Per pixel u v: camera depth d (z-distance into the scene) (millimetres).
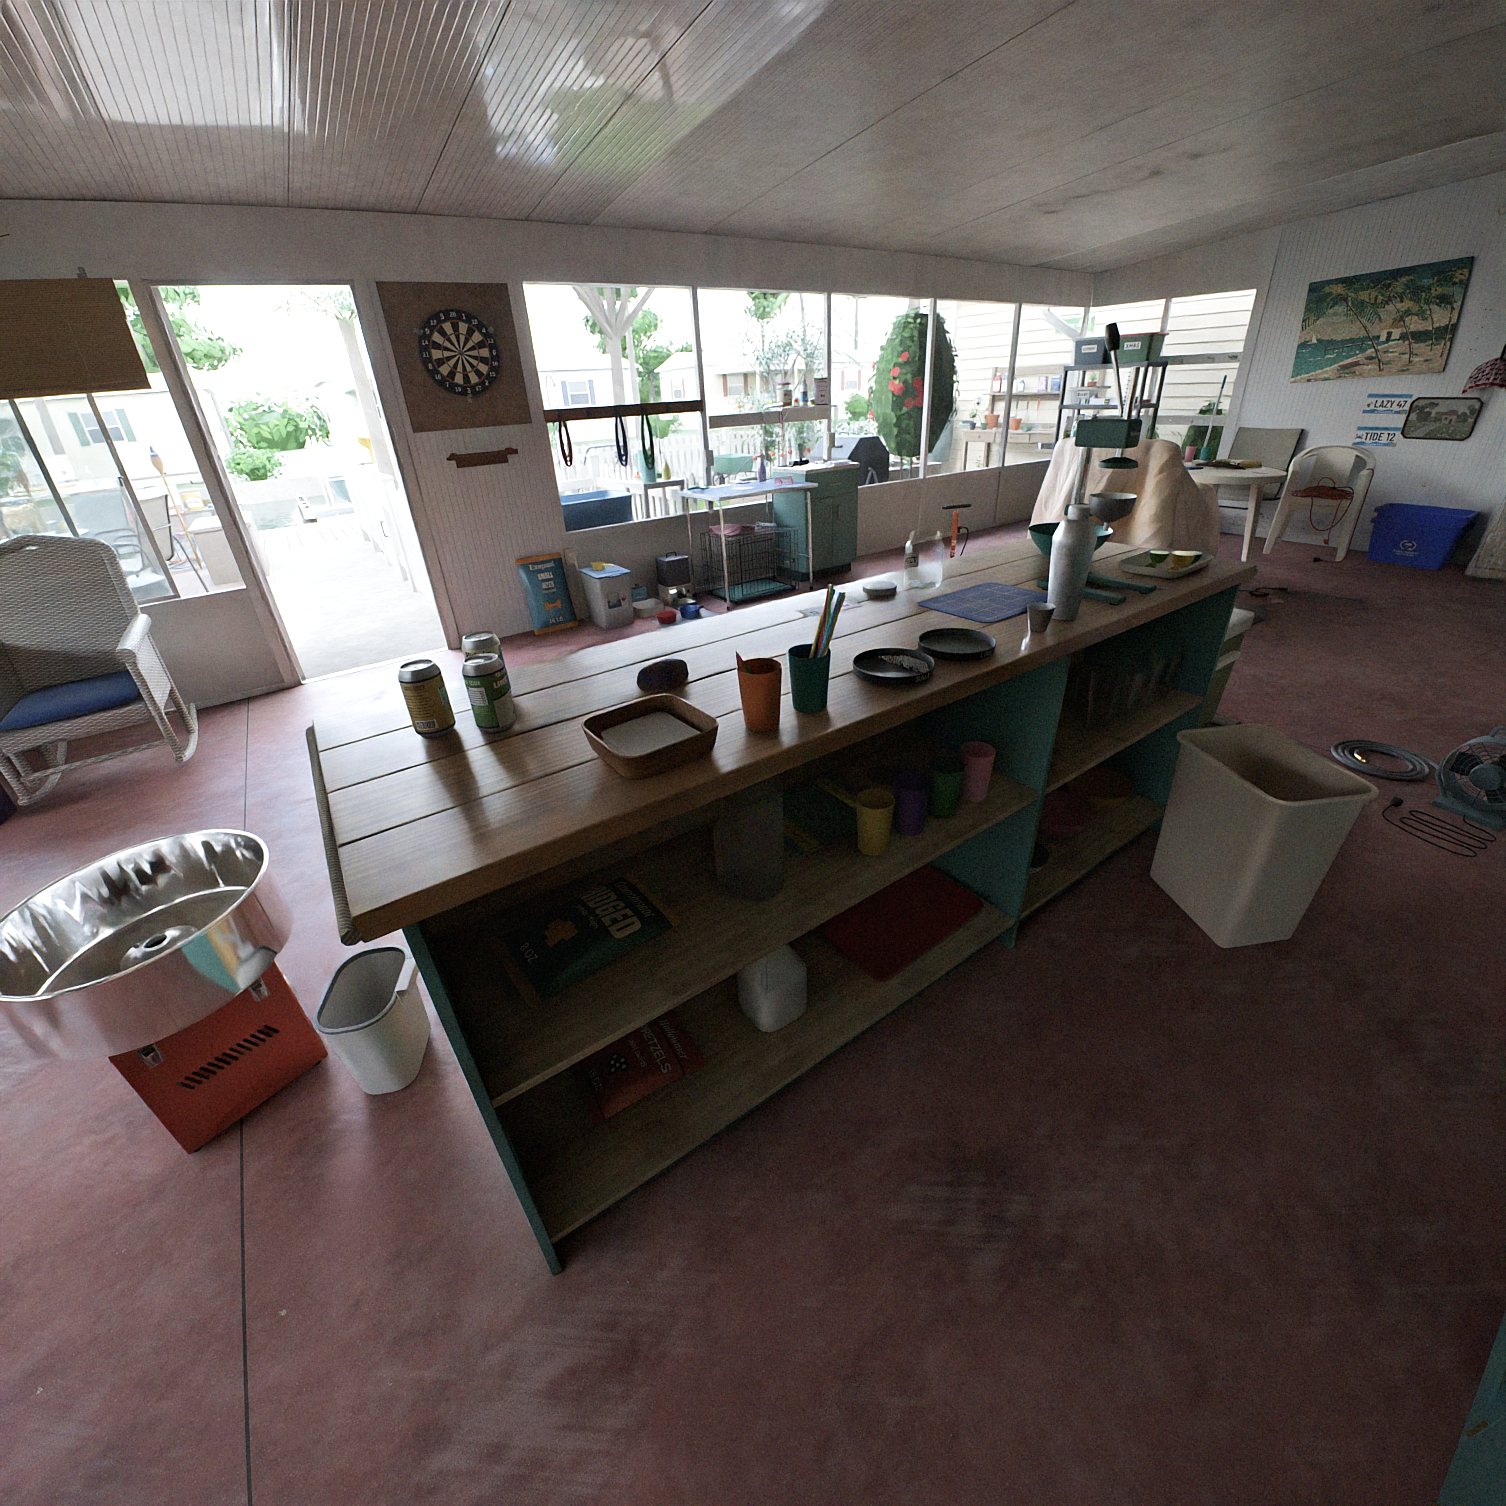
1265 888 1647
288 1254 1211
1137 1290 1098
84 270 2805
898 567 5702
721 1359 1051
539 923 1181
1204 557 1819
